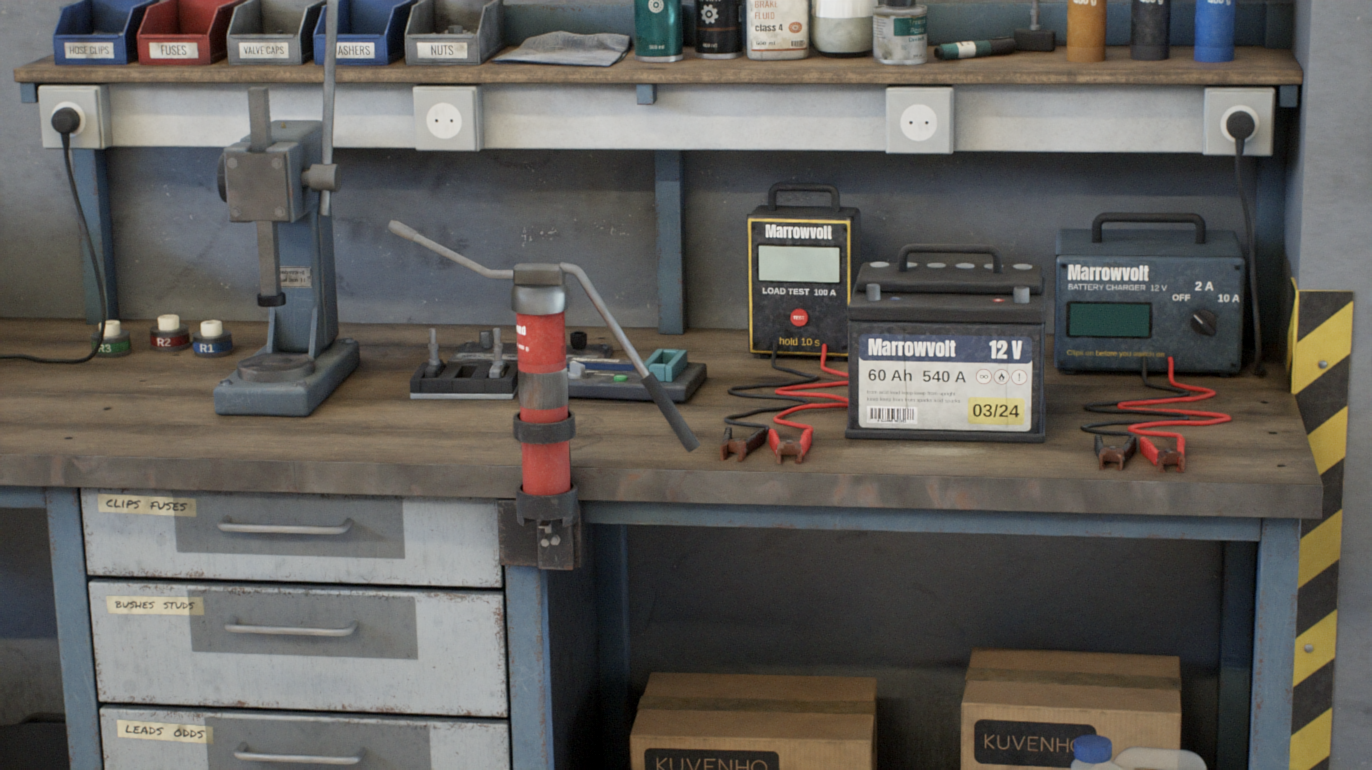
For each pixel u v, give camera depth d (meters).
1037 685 3.595
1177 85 3.393
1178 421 3.242
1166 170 3.625
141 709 3.340
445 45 3.513
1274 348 3.599
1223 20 3.386
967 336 3.159
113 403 3.448
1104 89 3.408
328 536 3.231
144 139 3.621
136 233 3.874
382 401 3.430
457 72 3.488
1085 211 3.657
